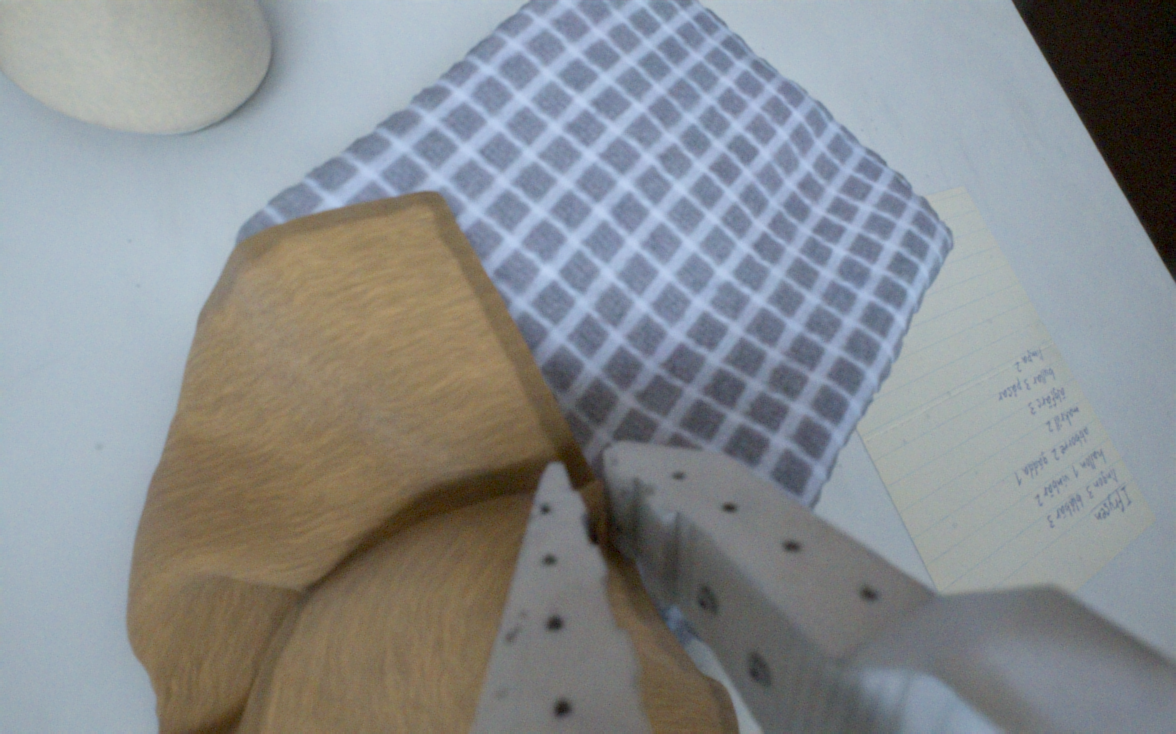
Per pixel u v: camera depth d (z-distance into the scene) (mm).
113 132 178
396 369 122
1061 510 262
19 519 143
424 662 102
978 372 272
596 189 148
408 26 226
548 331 138
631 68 162
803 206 172
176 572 131
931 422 252
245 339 140
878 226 172
